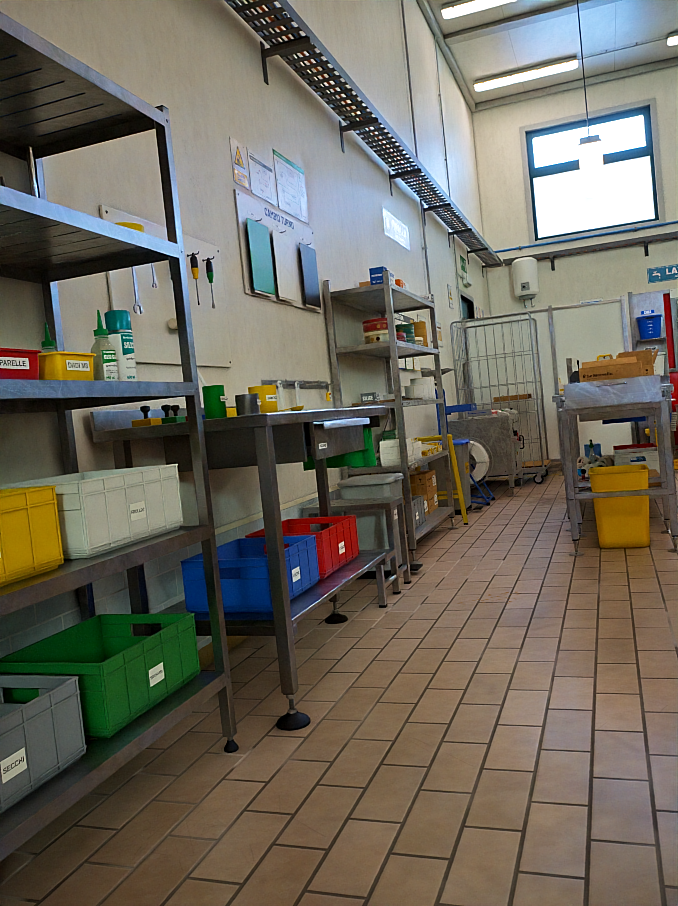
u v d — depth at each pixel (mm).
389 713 2245
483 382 8468
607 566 3816
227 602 2388
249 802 1801
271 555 2205
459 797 1726
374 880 1452
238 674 2736
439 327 7472
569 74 10122
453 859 1493
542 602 3276
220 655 2076
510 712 2164
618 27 8940
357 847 1568
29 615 2037
